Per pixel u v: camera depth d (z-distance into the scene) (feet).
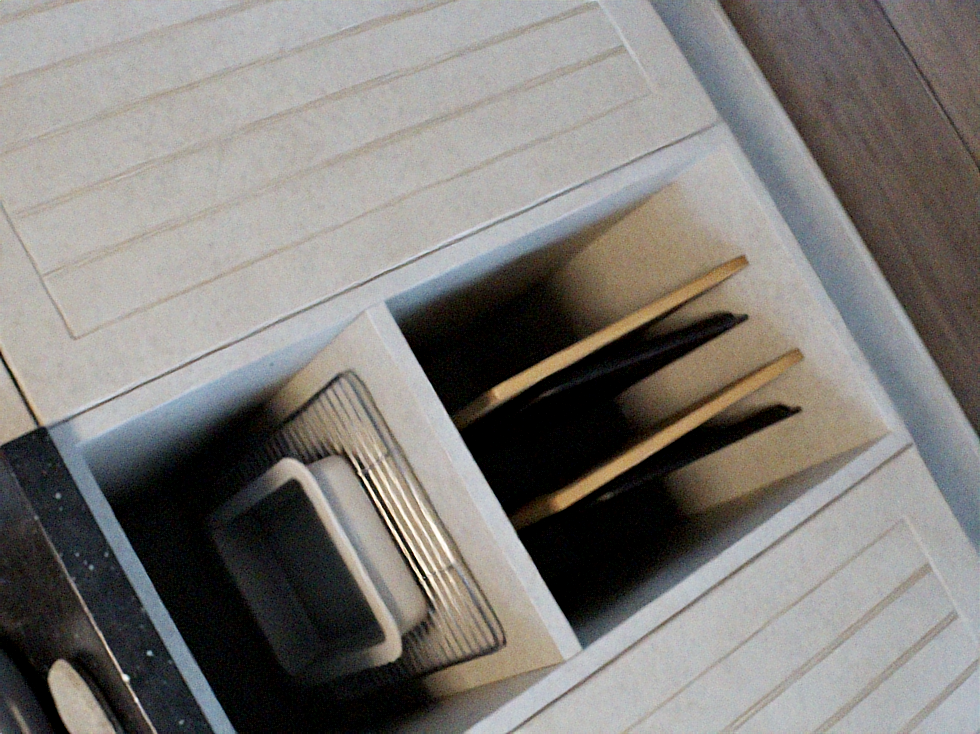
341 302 3.649
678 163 4.323
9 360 3.212
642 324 4.381
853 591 4.086
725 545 4.032
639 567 4.645
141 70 3.596
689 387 5.010
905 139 4.588
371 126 3.855
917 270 4.762
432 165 3.904
